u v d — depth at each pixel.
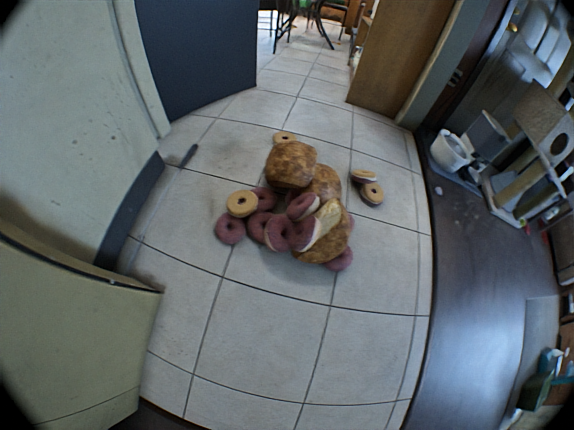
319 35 1.812
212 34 0.552
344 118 0.884
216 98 0.841
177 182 0.614
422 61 0.610
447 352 0.404
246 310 0.457
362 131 0.852
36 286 0.080
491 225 0.698
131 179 0.452
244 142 0.730
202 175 0.638
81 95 0.198
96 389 0.125
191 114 0.798
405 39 0.555
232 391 0.338
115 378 0.196
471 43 0.436
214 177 0.639
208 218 0.567
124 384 0.218
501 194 0.683
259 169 0.674
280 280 0.507
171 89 0.633
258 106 0.857
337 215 0.436
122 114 0.341
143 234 0.513
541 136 0.350
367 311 0.484
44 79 0.090
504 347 0.364
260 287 0.492
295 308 0.474
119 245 0.443
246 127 0.774
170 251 0.502
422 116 0.823
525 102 0.417
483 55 0.440
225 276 0.494
